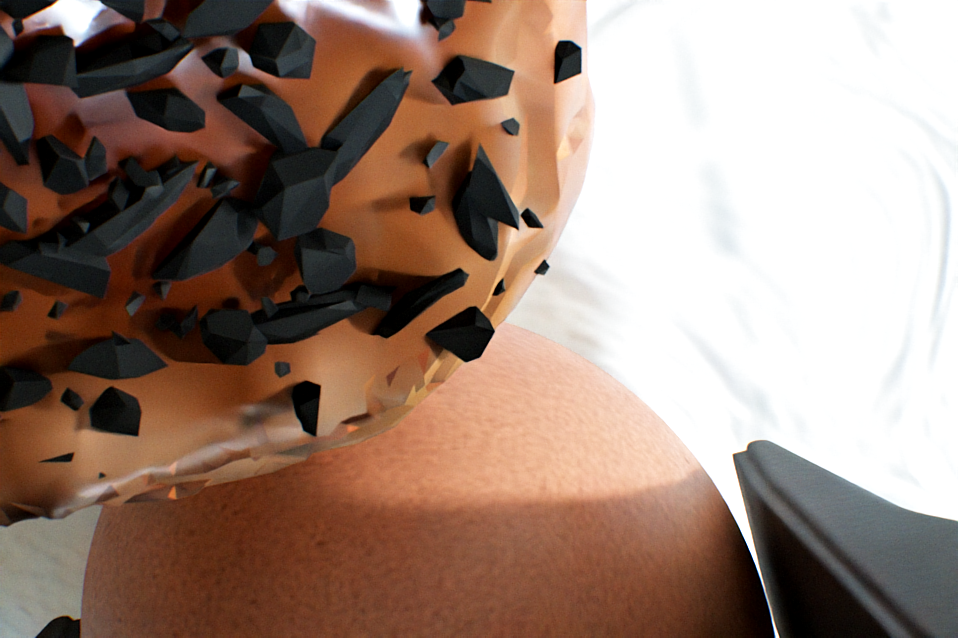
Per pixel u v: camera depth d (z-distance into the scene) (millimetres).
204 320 120
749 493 184
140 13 111
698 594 171
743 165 196
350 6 115
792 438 206
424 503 163
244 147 117
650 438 176
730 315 201
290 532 163
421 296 123
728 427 205
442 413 167
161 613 167
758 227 198
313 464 164
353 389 127
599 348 202
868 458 207
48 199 115
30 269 116
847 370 204
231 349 121
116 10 111
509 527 164
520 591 163
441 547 162
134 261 119
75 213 116
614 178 196
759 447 188
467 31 118
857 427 206
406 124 120
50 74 110
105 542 174
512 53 121
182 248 118
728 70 193
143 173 115
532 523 165
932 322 203
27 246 115
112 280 119
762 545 185
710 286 200
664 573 169
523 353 174
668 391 204
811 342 203
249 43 114
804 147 196
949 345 204
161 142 116
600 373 180
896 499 209
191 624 165
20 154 113
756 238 199
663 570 169
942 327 203
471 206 123
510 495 165
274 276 123
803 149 196
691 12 190
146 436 125
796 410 205
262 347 123
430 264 125
